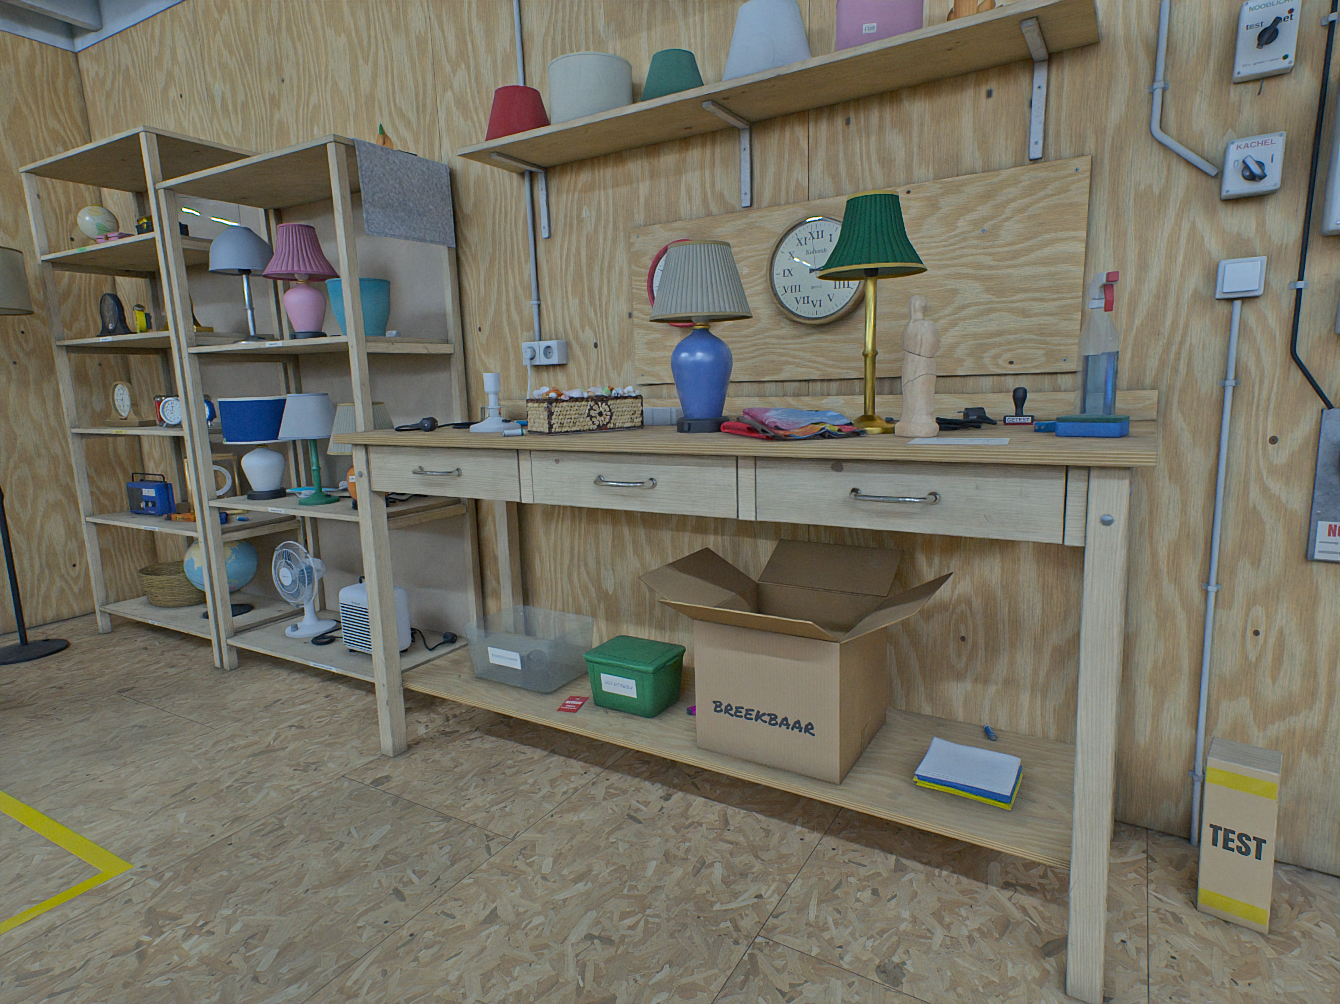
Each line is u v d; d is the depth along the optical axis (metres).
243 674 2.745
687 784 1.905
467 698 1.976
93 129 3.456
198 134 3.068
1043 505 1.159
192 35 2.985
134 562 3.703
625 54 2.040
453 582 2.679
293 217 2.817
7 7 3.220
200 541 2.747
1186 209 1.477
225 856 1.691
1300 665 1.496
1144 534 1.592
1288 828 1.548
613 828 1.732
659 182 2.046
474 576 2.589
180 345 2.639
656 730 1.759
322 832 1.762
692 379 1.602
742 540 2.081
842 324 1.835
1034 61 1.552
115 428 3.003
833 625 1.798
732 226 1.943
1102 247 1.554
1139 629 1.624
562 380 2.319
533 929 1.429
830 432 1.401
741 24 1.667
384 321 2.329
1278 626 1.503
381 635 2.039
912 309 1.341
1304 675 1.495
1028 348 1.637
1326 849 1.523
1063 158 1.566
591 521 2.345
